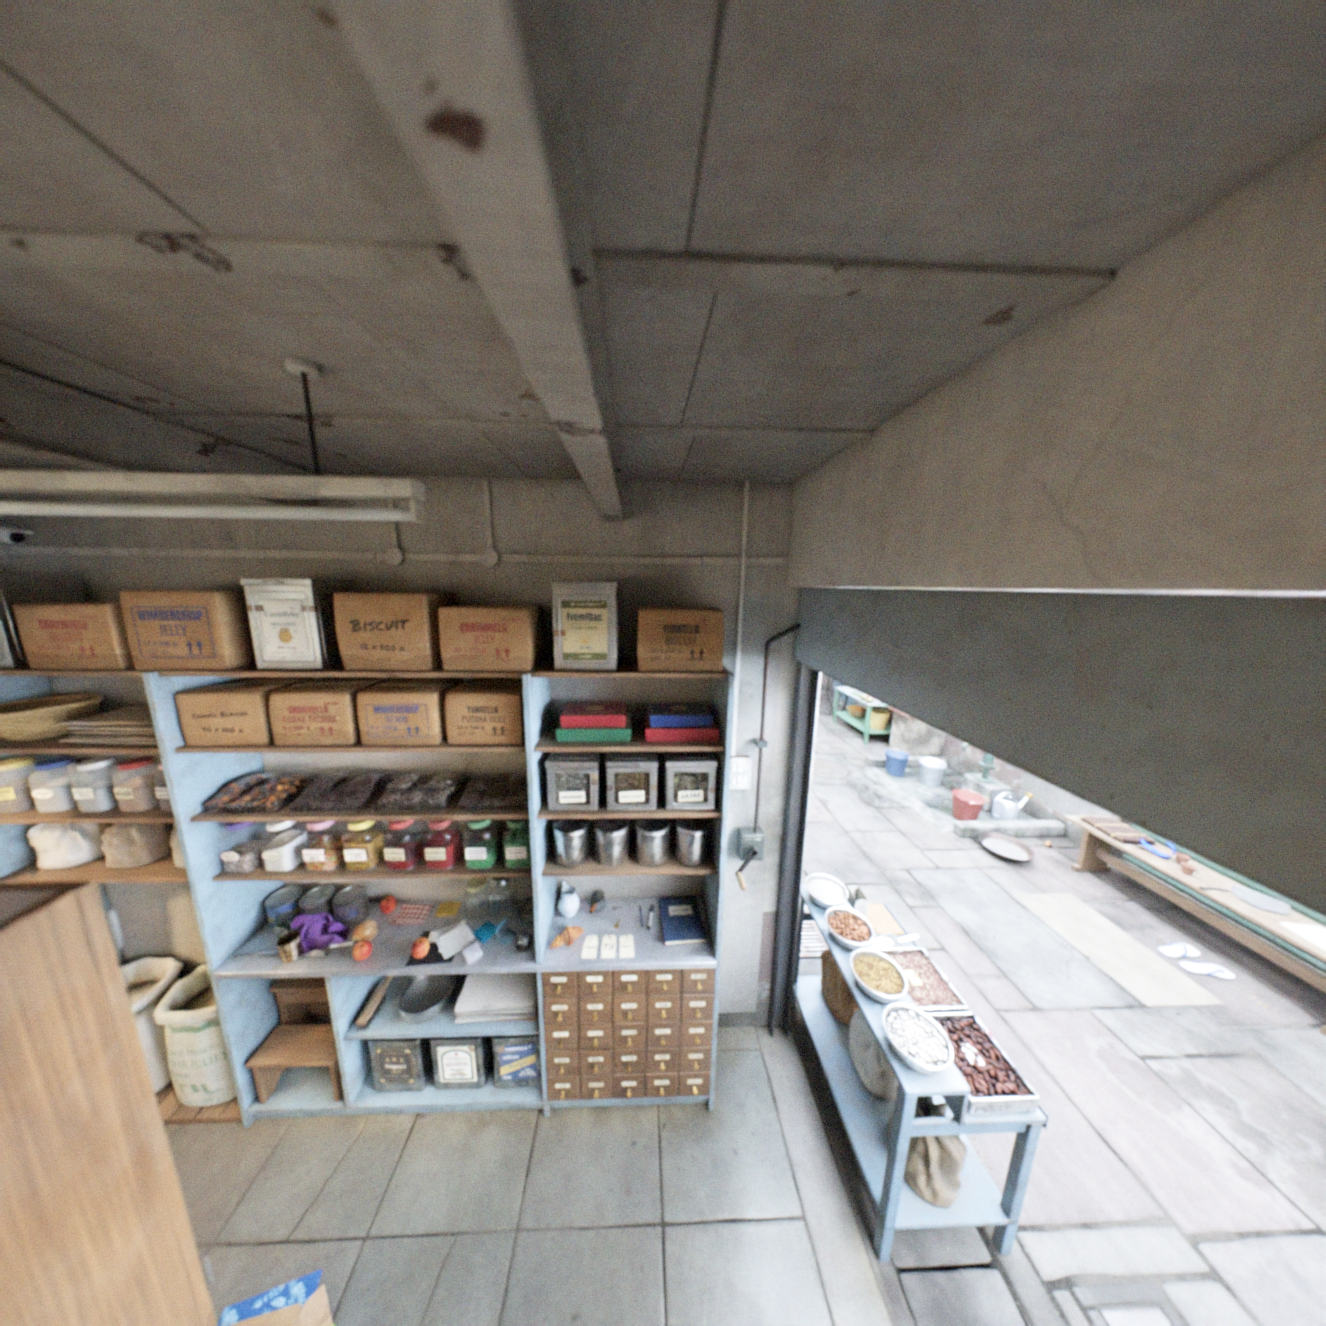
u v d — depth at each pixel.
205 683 1.572
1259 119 0.369
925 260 0.532
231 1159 1.663
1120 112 0.365
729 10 0.303
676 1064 1.771
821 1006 2.127
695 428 1.088
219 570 1.665
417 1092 1.811
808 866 3.444
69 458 0.893
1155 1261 1.438
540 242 0.313
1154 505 0.503
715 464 1.434
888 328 0.672
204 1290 0.555
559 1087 1.770
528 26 0.297
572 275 0.535
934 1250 1.456
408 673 1.448
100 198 0.455
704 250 0.520
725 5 0.300
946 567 0.842
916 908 3.007
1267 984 2.458
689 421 1.063
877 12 0.303
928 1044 1.367
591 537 1.692
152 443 1.074
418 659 1.460
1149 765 0.550
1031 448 0.661
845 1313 1.327
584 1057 1.746
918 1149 1.446
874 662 1.191
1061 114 0.367
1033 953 2.645
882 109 0.364
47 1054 0.405
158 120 0.378
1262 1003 2.342
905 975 1.759
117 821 1.512
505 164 0.255
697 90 0.351
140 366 0.821
